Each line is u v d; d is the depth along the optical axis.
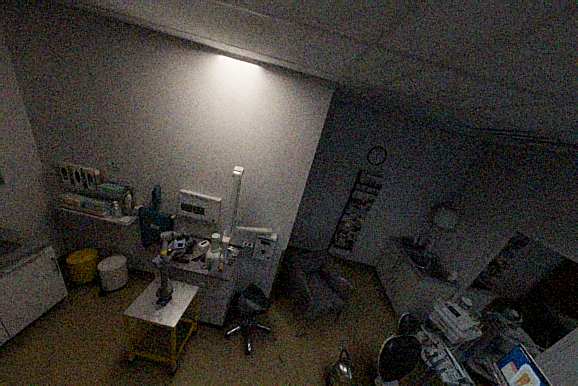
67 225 2.231
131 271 2.459
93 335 1.826
